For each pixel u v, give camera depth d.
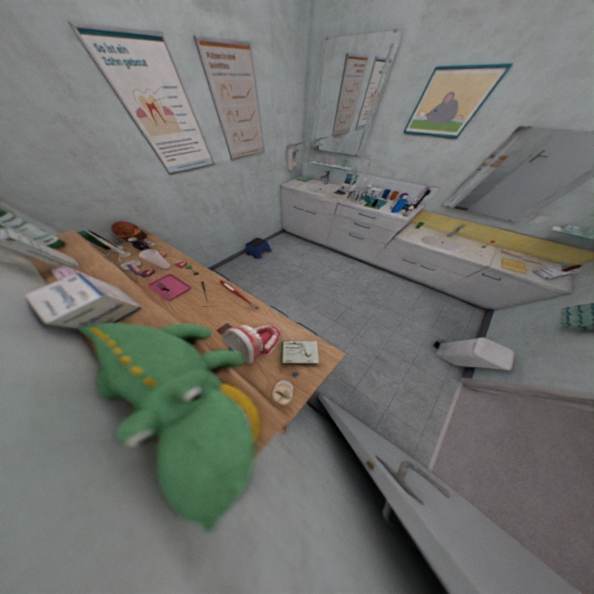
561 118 0.949
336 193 1.827
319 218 2.064
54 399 0.202
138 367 0.200
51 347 0.265
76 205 1.015
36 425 0.171
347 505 0.398
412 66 1.087
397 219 1.535
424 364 1.468
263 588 0.171
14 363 0.210
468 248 1.569
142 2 0.740
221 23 0.923
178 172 1.241
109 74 0.798
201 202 1.519
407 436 1.171
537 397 0.966
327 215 1.957
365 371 1.435
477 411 1.257
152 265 1.070
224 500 0.129
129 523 0.152
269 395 0.622
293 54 1.237
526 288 1.384
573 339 1.014
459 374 1.416
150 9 0.763
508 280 1.413
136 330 0.256
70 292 0.301
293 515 0.274
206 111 1.126
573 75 0.848
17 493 0.129
